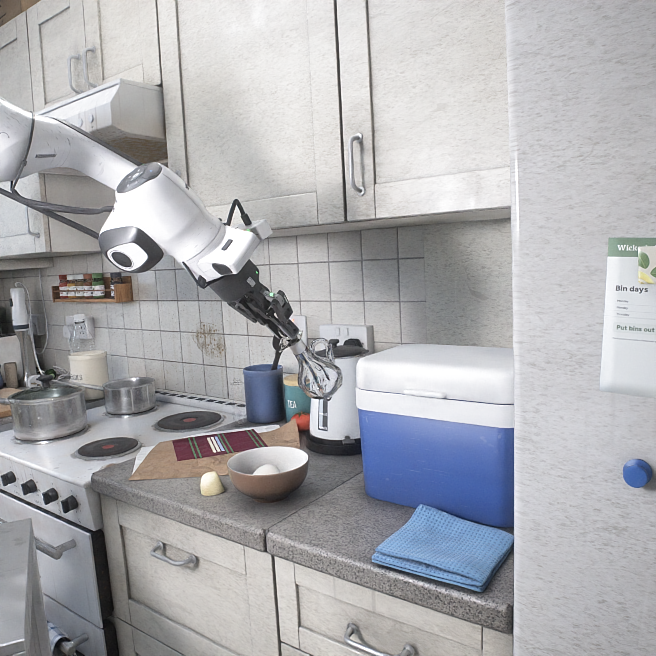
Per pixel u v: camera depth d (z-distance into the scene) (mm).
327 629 888
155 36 1319
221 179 1259
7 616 722
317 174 1098
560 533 593
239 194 1233
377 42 994
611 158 521
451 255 1299
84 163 866
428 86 950
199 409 1772
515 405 608
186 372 1898
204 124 1269
